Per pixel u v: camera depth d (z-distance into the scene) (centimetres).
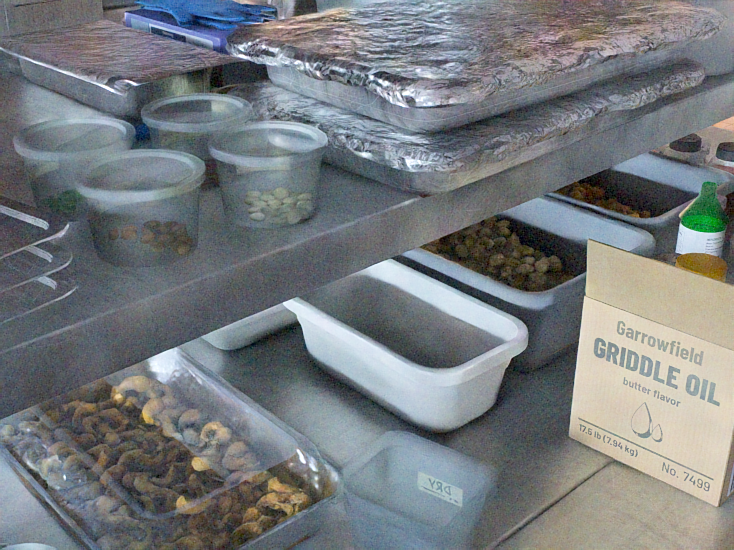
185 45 138.1
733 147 216.9
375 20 119.8
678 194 220.5
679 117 138.9
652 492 143.2
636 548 132.7
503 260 195.0
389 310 179.2
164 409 156.2
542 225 200.0
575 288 164.8
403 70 98.6
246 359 176.2
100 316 81.5
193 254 92.1
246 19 151.2
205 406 157.2
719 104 146.1
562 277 195.2
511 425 158.2
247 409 149.2
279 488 137.3
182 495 140.6
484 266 193.9
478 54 104.4
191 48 136.7
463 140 100.8
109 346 83.0
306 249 95.6
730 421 134.0
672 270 131.2
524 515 138.6
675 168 219.9
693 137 223.0
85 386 160.0
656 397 141.1
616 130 128.3
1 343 77.3
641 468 147.1
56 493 141.2
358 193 106.1
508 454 151.3
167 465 143.0
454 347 168.5
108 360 83.4
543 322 166.1
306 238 95.5
